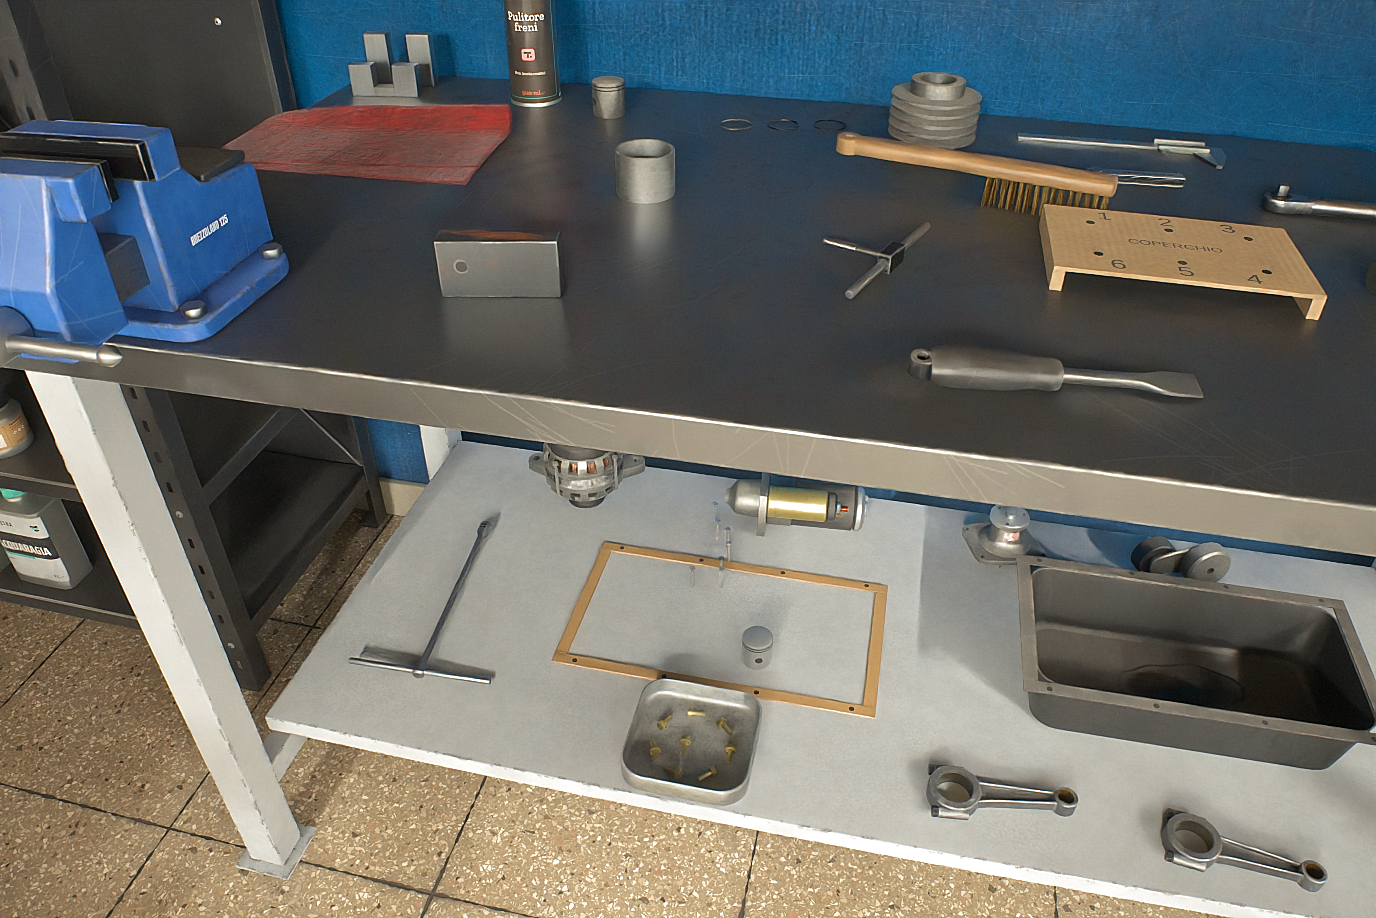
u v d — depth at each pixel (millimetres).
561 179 1038
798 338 768
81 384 860
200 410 1511
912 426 672
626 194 986
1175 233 884
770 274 858
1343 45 1111
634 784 1125
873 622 1346
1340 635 1204
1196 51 1153
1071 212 920
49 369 794
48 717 1500
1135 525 1561
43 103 1002
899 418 680
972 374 695
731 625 1345
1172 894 1027
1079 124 1202
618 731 1201
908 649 1310
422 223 945
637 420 691
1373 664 1284
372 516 1887
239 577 1587
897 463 664
